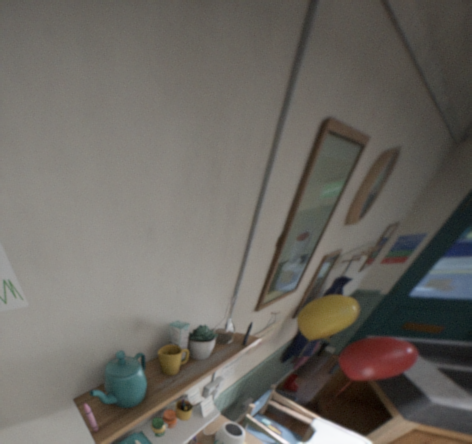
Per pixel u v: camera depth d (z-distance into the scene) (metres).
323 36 0.354
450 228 1.700
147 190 0.306
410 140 0.887
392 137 0.754
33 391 0.367
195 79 0.269
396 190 1.173
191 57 0.254
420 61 0.580
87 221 0.278
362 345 0.917
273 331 1.061
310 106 0.421
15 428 0.385
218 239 0.459
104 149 0.249
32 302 0.288
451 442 1.011
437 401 0.945
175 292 0.463
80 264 0.302
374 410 1.783
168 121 0.275
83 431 0.522
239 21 0.266
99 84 0.217
